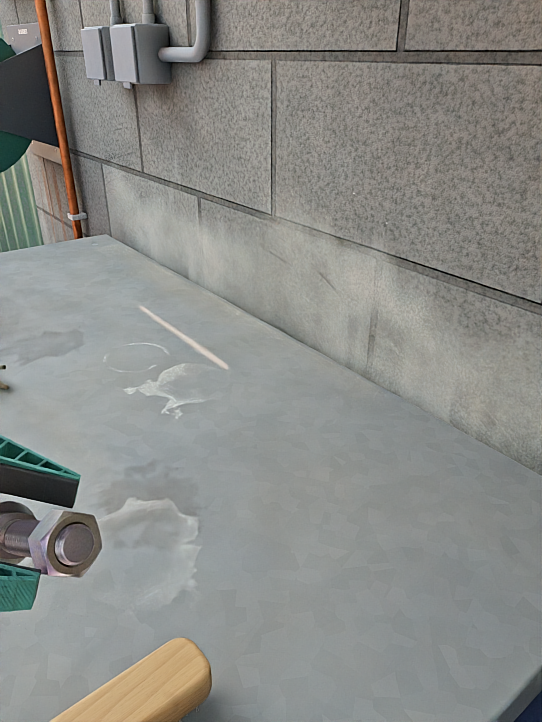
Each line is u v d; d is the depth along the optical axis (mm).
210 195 899
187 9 805
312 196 710
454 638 378
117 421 599
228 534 459
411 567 431
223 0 737
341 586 415
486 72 489
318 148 677
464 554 442
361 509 485
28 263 1046
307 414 612
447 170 547
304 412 616
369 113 601
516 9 454
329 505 489
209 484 512
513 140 487
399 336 661
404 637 379
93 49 941
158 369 698
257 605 400
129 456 548
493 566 432
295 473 526
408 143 573
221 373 690
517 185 496
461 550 445
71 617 391
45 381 672
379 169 613
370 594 409
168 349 745
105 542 451
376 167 615
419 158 568
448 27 504
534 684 363
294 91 681
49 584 416
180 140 923
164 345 755
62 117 1255
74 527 200
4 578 188
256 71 726
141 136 1027
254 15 699
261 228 816
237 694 345
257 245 836
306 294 777
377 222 637
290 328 830
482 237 537
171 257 1072
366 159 623
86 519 207
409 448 560
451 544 451
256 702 341
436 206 568
